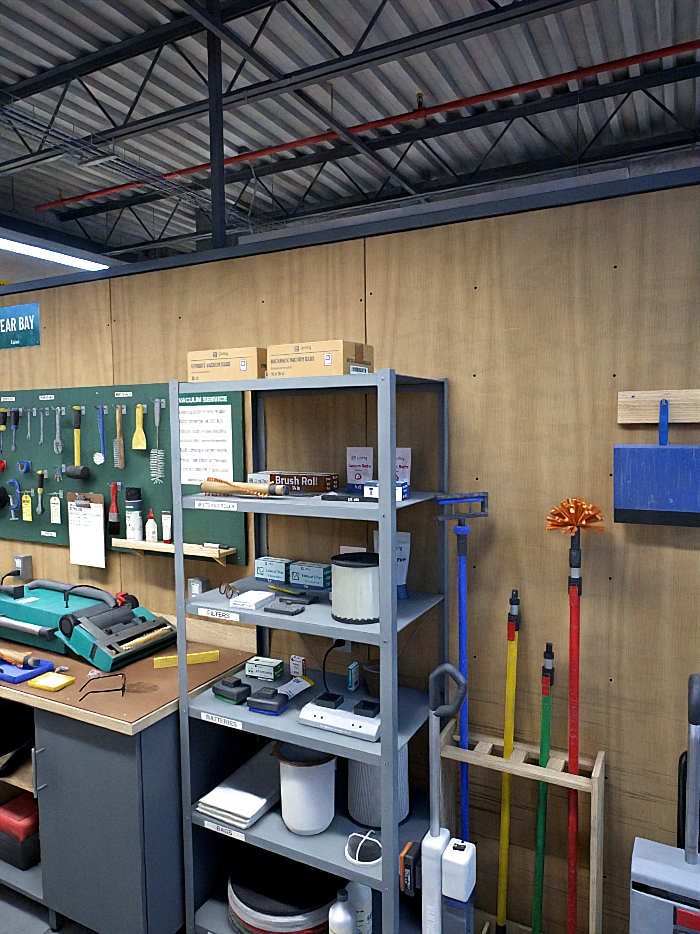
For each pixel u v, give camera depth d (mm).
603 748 1916
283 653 2436
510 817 2064
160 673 2287
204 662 2388
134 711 1986
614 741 1900
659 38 3035
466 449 2049
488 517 2031
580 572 1912
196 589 2549
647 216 1765
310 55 3178
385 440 1670
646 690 1849
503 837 1992
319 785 1953
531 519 1968
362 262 2173
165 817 2058
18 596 2652
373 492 1885
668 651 1815
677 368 1757
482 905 2130
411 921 2111
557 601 1949
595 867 1791
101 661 2312
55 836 2152
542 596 1969
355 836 1895
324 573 2176
